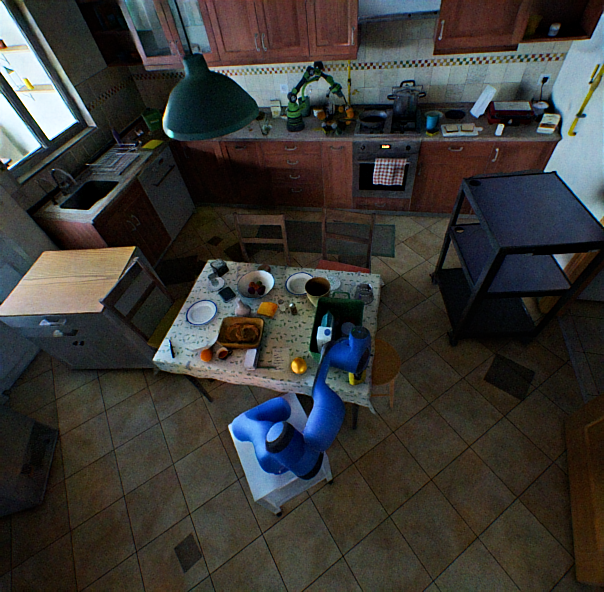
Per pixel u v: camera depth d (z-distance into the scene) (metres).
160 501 2.034
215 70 3.284
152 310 2.615
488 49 2.461
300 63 3.076
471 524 1.804
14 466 1.964
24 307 2.142
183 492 2.052
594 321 2.510
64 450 2.299
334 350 1.251
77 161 2.987
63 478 2.180
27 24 2.559
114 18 3.034
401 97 2.885
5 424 1.981
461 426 2.130
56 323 2.108
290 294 2.020
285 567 1.769
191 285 3.205
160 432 2.310
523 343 2.426
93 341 2.351
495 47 2.443
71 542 1.945
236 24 2.677
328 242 3.391
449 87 2.972
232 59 2.883
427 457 2.036
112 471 2.176
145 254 3.167
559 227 1.731
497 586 1.637
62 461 2.253
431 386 2.319
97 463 2.219
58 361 2.791
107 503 2.057
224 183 3.654
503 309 2.437
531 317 2.588
